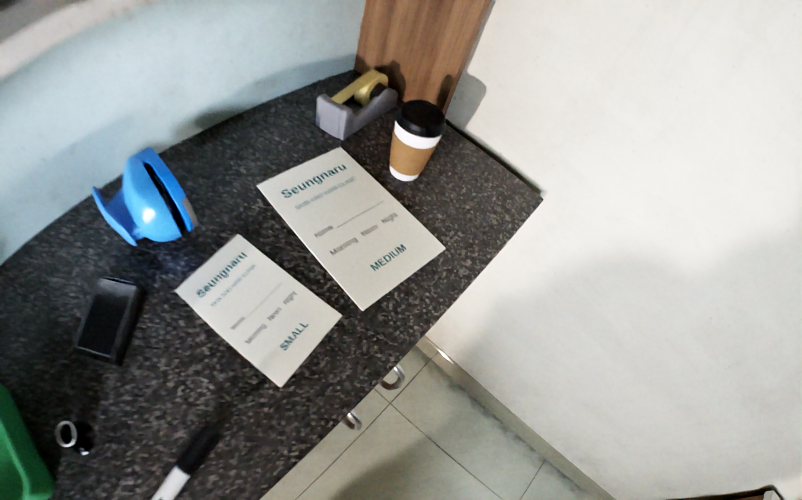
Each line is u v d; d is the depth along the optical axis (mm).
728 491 595
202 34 348
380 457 1047
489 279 813
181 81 375
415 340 376
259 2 374
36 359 248
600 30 361
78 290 301
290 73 519
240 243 383
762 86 252
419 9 463
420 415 1150
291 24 443
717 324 461
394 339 371
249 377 314
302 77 547
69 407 241
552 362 829
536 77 465
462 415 1180
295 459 286
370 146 518
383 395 1159
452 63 492
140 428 258
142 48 297
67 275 305
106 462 230
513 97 511
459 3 419
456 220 479
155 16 281
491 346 972
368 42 565
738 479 554
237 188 423
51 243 315
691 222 420
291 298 365
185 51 347
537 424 1061
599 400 785
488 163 563
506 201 525
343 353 351
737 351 450
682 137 368
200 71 387
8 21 87
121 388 270
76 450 221
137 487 229
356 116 497
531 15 408
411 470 1044
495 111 548
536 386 938
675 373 576
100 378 267
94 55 252
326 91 571
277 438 292
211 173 426
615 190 485
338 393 328
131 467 237
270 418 300
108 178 374
